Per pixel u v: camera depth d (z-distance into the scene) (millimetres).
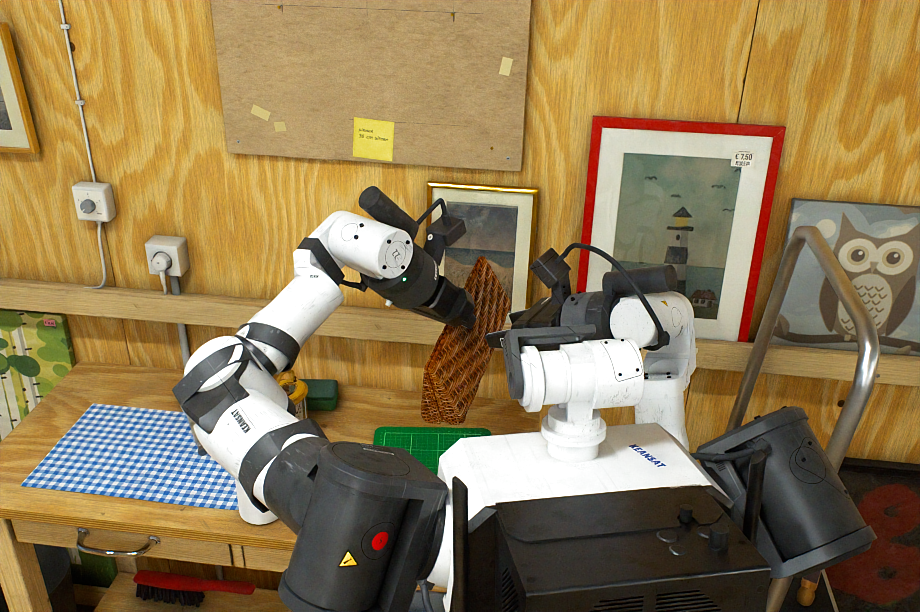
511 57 1471
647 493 768
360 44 1495
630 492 769
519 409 1691
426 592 793
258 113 1579
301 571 777
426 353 1802
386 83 1522
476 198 1609
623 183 1549
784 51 1425
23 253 1817
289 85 1547
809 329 1602
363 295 1755
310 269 1078
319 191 1658
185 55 1564
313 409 1672
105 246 1781
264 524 1395
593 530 712
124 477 1488
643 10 1424
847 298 1166
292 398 1523
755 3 1396
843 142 1483
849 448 1775
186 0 1517
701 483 783
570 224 1622
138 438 1584
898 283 1552
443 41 1474
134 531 1400
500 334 1257
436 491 789
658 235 1577
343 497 761
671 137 1506
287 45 1513
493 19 1445
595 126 1511
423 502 785
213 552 1450
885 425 1738
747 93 1465
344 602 771
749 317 1605
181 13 1529
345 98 1544
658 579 653
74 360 1927
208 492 1459
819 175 1515
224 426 912
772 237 1581
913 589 1893
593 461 825
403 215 1149
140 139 1656
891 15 1378
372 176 1628
